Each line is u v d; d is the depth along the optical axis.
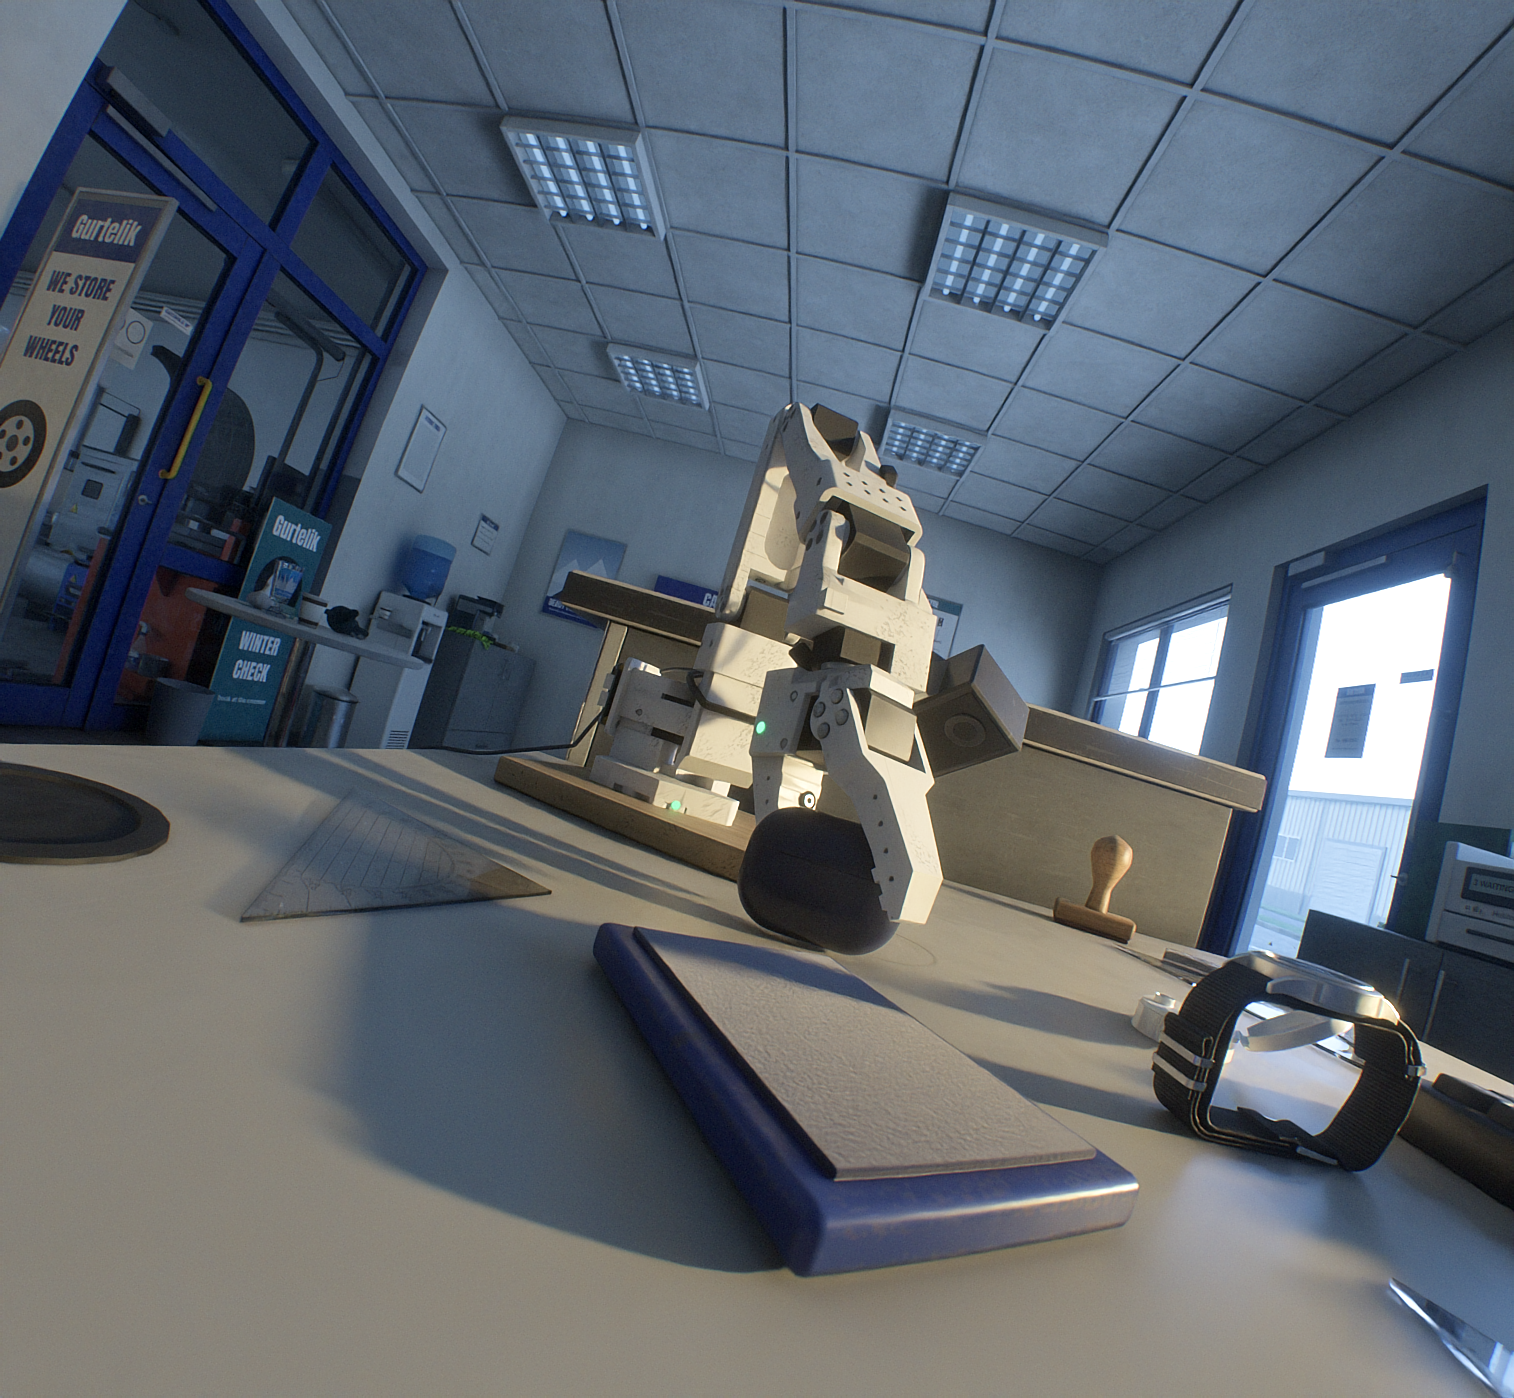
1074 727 0.614
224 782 0.224
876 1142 0.104
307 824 0.215
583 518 5.843
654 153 2.611
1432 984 1.308
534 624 5.779
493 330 4.413
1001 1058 0.196
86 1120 0.072
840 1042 0.143
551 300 4.027
